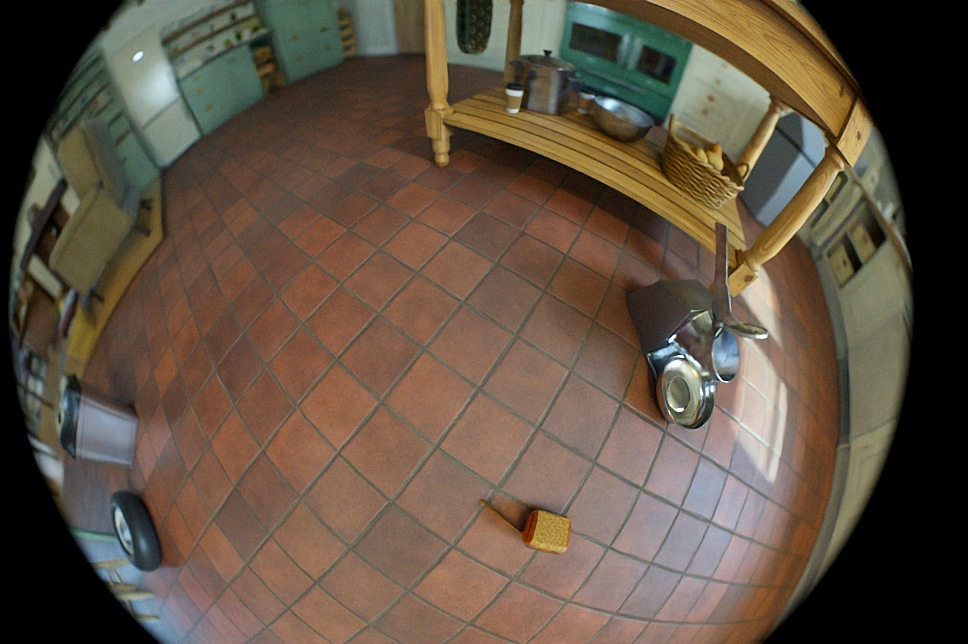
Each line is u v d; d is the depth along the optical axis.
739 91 0.753
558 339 0.628
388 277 0.721
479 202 0.873
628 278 0.720
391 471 0.482
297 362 0.597
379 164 1.016
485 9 0.616
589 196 0.909
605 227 0.825
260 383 0.563
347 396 0.560
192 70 1.206
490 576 0.363
